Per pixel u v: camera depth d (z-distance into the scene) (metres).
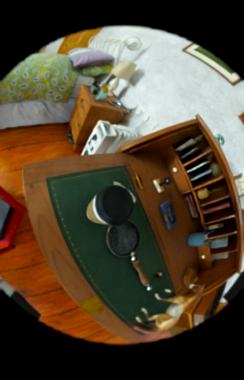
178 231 0.399
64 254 0.173
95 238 0.223
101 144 0.636
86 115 0.704
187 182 0.462
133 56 0.574
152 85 0.609
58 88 0.630
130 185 0.337
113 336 0.358
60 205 0.207
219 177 0.338
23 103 0.563
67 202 0.218
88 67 0.613
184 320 0.340
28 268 0.469
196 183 0.510
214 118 0.397
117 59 0.553
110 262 0.216
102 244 0.225
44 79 0.459
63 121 1.116
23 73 0.267
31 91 0.480
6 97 0.328
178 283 0.296
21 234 0.559
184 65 0.348
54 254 0.161
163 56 0.401
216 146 0.289
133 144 0.359
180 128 0.338
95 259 0.202
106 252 0.222
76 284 0.154
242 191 0.282
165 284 0.264
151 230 0.319
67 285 0.143
